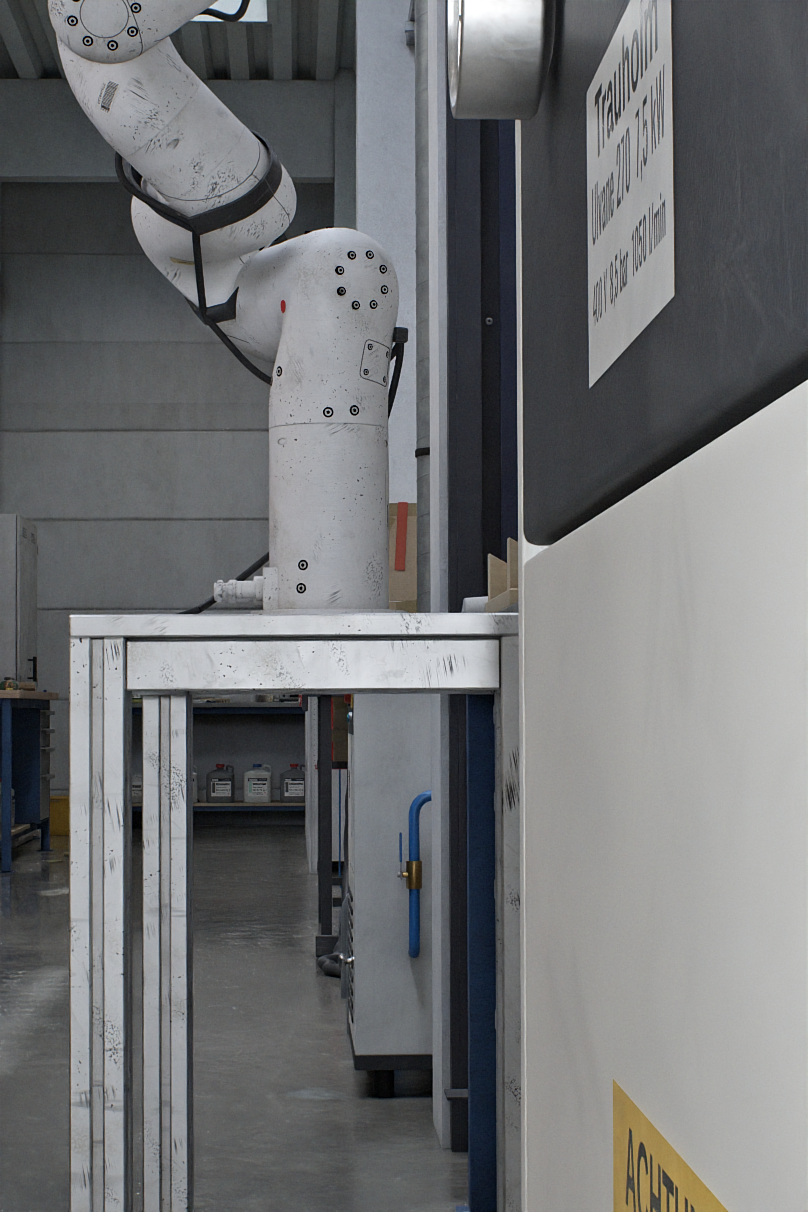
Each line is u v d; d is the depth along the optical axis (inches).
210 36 602.91
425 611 310.07
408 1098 197.50
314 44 603.62
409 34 395.36
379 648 68.55
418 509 312.13
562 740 25.18
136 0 68.72
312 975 290.13
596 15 22.16
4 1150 174.19
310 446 75.50
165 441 678.34
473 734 152.05
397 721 198.22
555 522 26.35
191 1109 84.45
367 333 75.88
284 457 75.96
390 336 76.84
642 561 19.35
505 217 176.25
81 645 68.67
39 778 533.64
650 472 20.44
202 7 69.27
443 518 176.93
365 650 68.55
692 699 16.93
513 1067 67.90
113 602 675.86
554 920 25.98
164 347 679.40
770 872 14.15
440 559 176.79
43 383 677.47
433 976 185.59
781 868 13.82
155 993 83.65
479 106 25.85
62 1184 161.59
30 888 434.54
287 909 387.16
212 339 680.10
